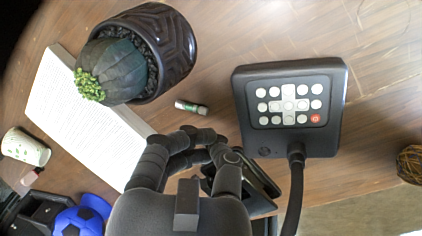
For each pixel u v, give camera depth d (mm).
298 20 251
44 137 493
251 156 363
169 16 247
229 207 165
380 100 292
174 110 370
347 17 237
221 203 166
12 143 448
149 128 401
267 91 286
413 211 1492
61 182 620
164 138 218
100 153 435
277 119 307
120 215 140
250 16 258
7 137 443
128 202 145
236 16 261
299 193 261
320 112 290
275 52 281
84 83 185
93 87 187
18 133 467
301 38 263
